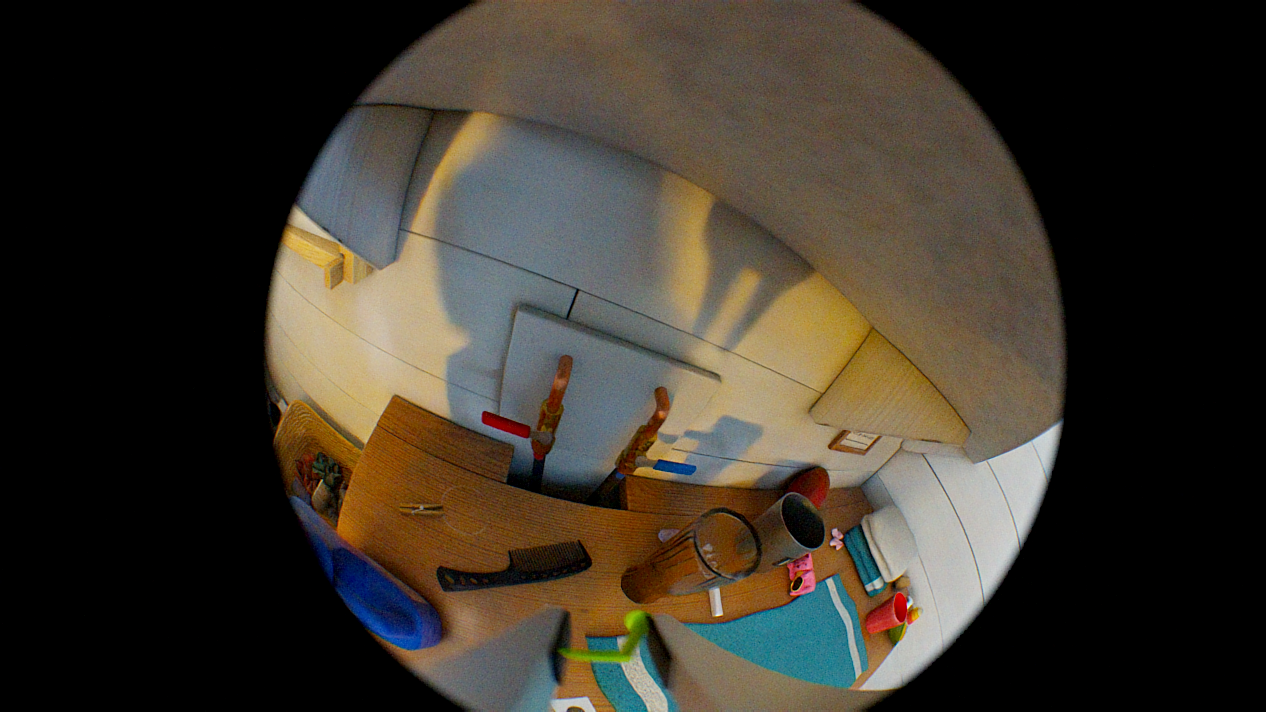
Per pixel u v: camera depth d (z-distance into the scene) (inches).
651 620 2.29
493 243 9.04
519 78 2.22
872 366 13.86
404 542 6.25
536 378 12.10
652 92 2.25
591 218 9.37
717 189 7.54
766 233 10.59
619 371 12.57
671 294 11.67
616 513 15.45
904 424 10.69
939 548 14.94
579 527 13.44
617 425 14.52
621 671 6.50
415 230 7.52
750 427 17.71
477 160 6.86
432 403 12.86
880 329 11.94
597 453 15.68
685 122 2.98
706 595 12.64
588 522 14.00
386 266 7.19
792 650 9.17
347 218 3.12
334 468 10.15
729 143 3.08
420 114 3.70
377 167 3.38
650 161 8.17
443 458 11.61
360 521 4.70
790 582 15.17
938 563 13.52
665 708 4.59
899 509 24.89
